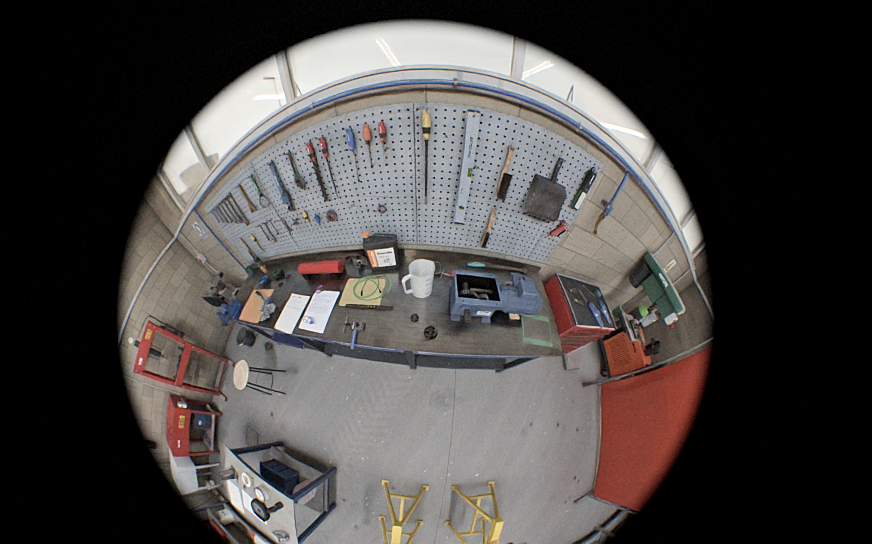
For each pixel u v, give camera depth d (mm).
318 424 1278
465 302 699
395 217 815
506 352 748
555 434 1084
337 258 1127
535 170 418
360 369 1590
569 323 769
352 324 823
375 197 699
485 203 662
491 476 979
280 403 1343
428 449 1190
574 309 769
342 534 560
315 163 464
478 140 379
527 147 335
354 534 587
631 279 586
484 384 1478
